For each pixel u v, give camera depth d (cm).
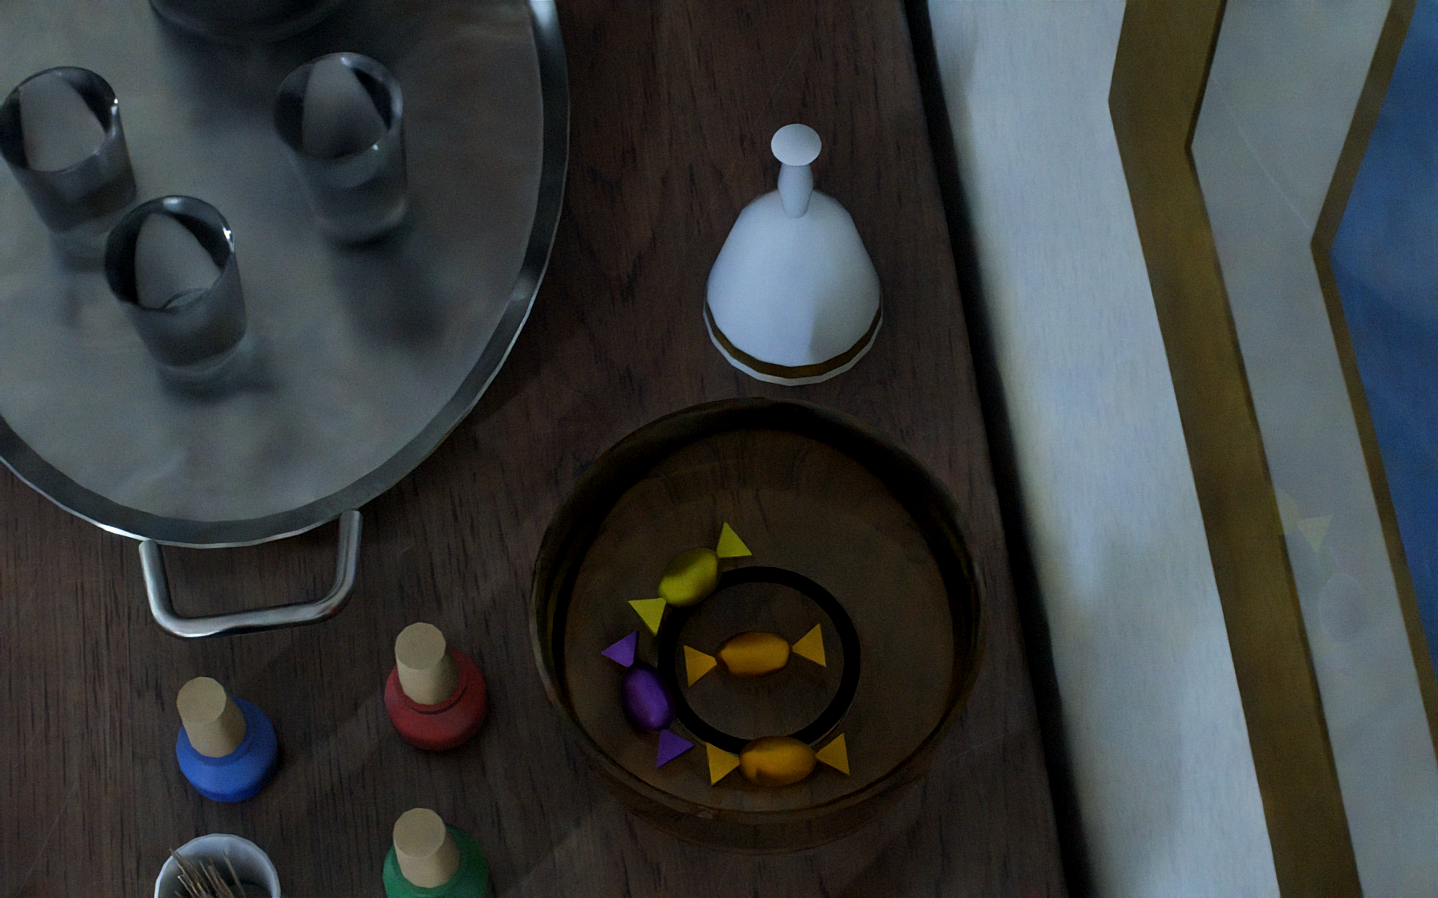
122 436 88.1
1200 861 64.7
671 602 81.9
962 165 93.1
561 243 91.8
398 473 86.2
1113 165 66.2
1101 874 80.0
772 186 92.7
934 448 87.9
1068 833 85.7
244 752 80.1
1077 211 72.0
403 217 91.9
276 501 86.9
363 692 84.1
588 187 92.8
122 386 89.0
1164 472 64.3
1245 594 45.7
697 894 80.9
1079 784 82.5
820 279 85.5
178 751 81.4
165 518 86.5
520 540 86.6
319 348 89.5
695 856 81.5
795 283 85.4
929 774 82.6
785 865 81.3
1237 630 46.7
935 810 82.1
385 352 89.4
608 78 95.0
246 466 87.5
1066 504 79.3
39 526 87.0
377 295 90.5
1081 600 78.5
